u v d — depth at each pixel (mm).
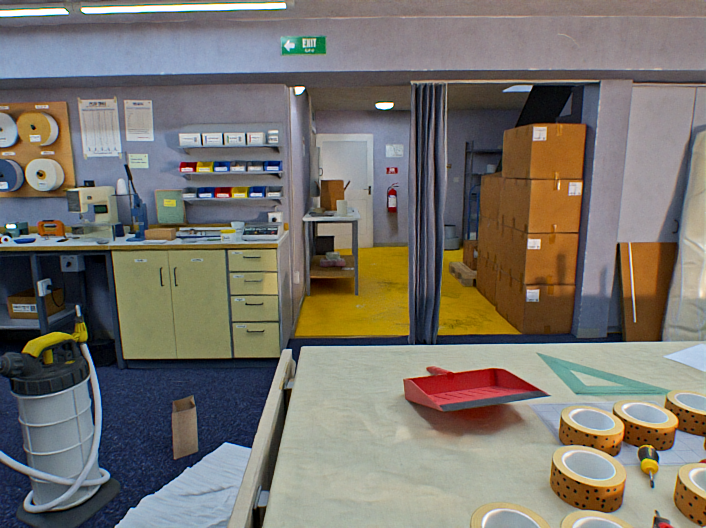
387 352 1384
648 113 3455
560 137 3549
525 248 3723
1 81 3125
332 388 1160
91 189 3182
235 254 3041
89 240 3225
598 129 3421
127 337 3158
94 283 3735
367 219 7980
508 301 4104
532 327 3807
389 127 7801
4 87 3346
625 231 3633
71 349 1878
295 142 4240
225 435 2422
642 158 3521
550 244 3698
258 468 872
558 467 762
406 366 1285
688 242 3310
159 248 3013
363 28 2959
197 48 2987
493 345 1425
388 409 1056
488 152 7874
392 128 7804
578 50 2978
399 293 5141
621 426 877
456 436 946
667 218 3611
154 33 2970
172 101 3454
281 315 3143
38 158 3511
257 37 2973
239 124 3466
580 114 3965
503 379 1118
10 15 2773
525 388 1034
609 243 3590
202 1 2576
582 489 725
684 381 1166
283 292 3259
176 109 3465
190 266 3058
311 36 2967
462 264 5939
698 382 1158
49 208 3616
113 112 3470
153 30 2966
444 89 5729
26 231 3539
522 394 970
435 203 3531
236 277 3071
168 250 3037
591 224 3562
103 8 2593
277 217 3483
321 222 5665
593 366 1265
